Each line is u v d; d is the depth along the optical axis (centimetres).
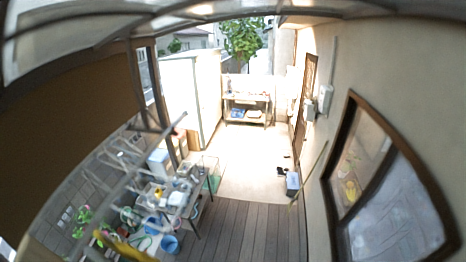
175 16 74.9
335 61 132.3
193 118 309.1
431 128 31.3
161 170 251.7
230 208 230.2
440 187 22.7
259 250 173.2
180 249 170.6
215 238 188.3
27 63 22.9
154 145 79.7
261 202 238.4
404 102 48.2
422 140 36.3
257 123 446.4
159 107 168.5
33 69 31.7
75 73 69.1
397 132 52.2
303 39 269.8
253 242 183.3
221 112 460.6
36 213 35.3
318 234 128.9
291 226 199.7
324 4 73.7
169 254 162.3
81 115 80.6
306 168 219.2
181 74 265.3
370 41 70.7
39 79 37.7
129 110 132.5
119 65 109.8
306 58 256.1
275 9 102.3
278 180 276.1
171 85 279.6
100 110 98.4
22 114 32.2
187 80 269.6
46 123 51.5
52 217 75.6
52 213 77.2
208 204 235.5
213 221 210.7
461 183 12.8
